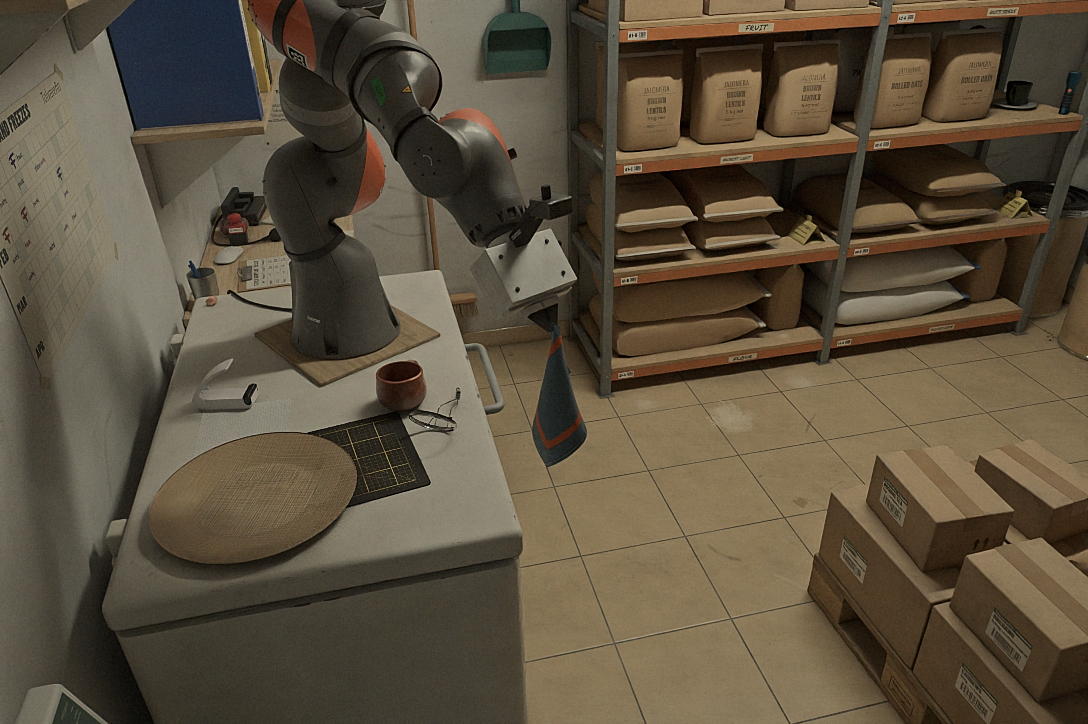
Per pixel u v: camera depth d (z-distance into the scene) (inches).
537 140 122.17
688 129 117.15
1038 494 73.60
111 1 61.01
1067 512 73.01
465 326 134.99
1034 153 144.47
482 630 53.46
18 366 45.32
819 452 110.56
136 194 73.46
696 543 96.01
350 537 49.99
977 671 64.70
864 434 113.87
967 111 116.34
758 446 112.03
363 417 61.22
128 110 74.71
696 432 115.17
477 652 54.40
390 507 52.31
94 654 50.10
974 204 124.92
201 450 58.05
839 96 121.91
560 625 85.91
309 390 64.66
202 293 84.23
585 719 76.23
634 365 122.28
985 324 134.84
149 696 49.61
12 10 27.95
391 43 46.64
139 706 56.43
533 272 45.49
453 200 45.68
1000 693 62.54
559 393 47.09
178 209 88.96
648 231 115.74
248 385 65.52
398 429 59.58
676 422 117.39
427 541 49.53
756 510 100.76
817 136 112.56
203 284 83.75
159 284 76.93
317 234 64.07
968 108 116.16
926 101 118.67
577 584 90.85
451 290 131.13
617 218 112.40
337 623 50.14
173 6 71.43
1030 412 117.58
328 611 49.48
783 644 83.15
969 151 141.07
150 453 58.01
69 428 51.14
